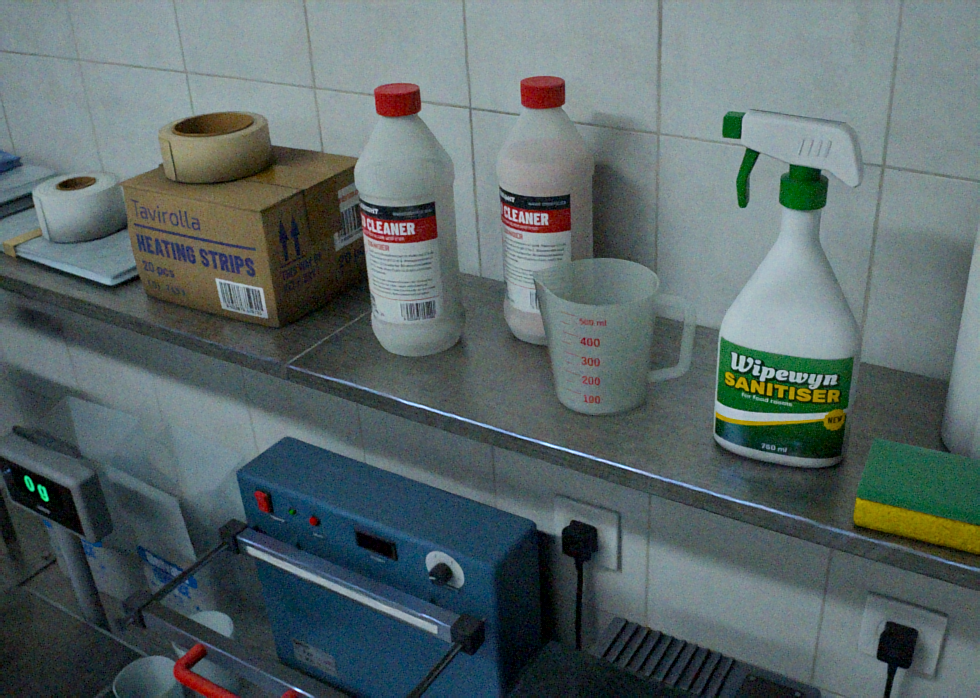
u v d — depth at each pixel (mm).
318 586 1138
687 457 767
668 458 766
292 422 1360
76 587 1292
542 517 1194
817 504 711
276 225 933
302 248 968
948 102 770
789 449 742
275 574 1253
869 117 806
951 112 772
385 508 1131
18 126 1397
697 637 1152
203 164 963
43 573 1531
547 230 875
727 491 727
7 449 1222
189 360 1421
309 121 1112
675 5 848
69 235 1137
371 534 1110
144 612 1065
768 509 709
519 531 1091
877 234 845
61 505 1195
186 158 961
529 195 862
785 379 717
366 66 1040
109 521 1215
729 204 902
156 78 1208
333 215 1000
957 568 650
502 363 904
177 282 1005
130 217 1001
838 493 722
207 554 1164
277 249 939
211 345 953
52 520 1228
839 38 791
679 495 743
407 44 1002
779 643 1093
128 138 1282
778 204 878
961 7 736
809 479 738
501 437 810
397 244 862
